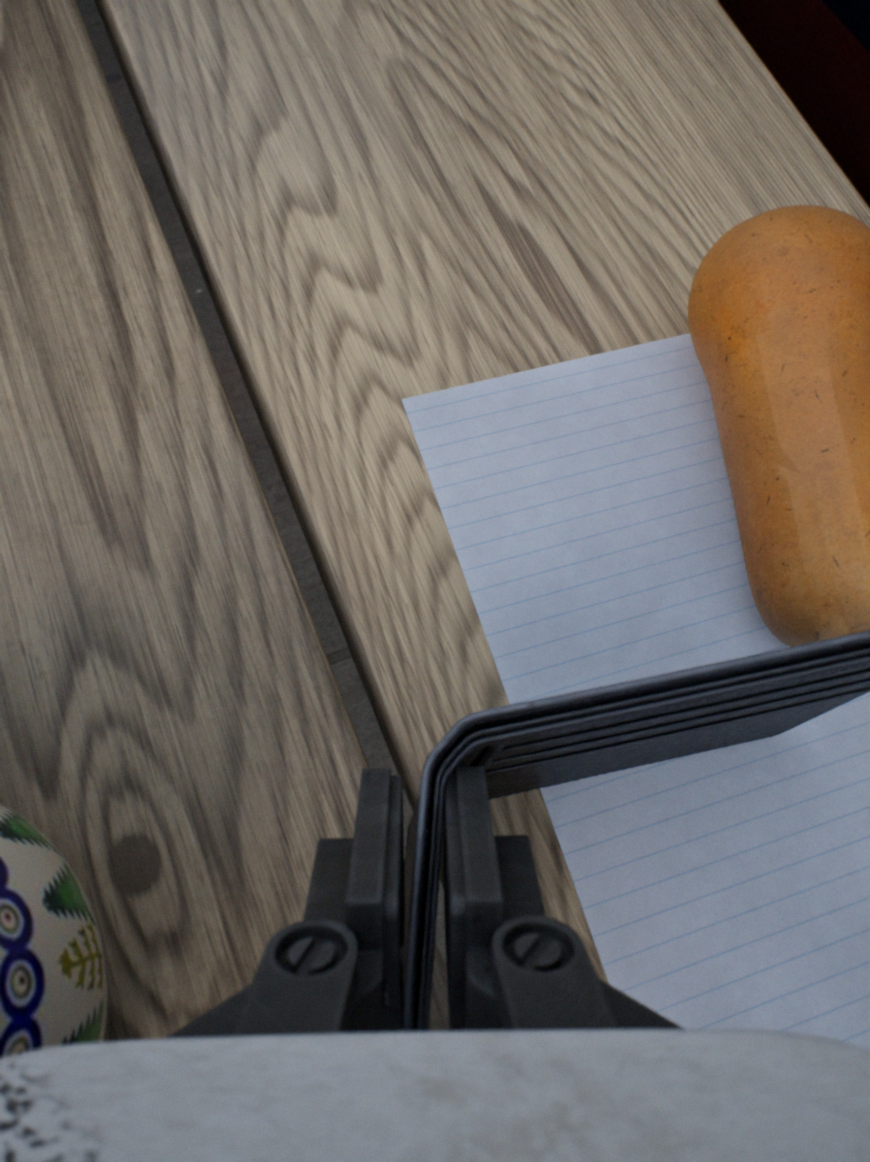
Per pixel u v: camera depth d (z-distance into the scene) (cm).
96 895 21.7
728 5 108.0
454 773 15.9
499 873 13.6
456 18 34.5
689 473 27.6
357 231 30.2
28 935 15.7
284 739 23.5
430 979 13.8
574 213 31.2
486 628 25.1
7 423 26.4
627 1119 7.1
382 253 29.9
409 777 24.6
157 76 32.1
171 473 26.2
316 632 24.9
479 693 24.4
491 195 31.2
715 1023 21.7
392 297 29.2
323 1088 7.4
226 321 30.6
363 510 26.2
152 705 23.6
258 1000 10.3
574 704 15.3
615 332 29.4
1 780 22.5
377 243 30.0
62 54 32.2
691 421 28.3
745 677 15.9
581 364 28.8
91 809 22.4
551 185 31.6
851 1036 21.8
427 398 27.8
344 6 34.3
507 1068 7.6
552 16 35.0
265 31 33.4
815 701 19.4
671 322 29.8
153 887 21.9
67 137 30.7
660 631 25.5
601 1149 6.9
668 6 35.8
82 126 30.9
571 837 23.1
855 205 32.5
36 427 26.4
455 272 29.8
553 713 15.5
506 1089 7.4
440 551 25.9
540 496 26.8
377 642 24.7
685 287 30.4
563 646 25.1
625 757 21.2
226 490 26.1
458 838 13.4
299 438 27.0
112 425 26.6
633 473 27.4
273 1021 10.0
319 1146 6.9
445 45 33.9
